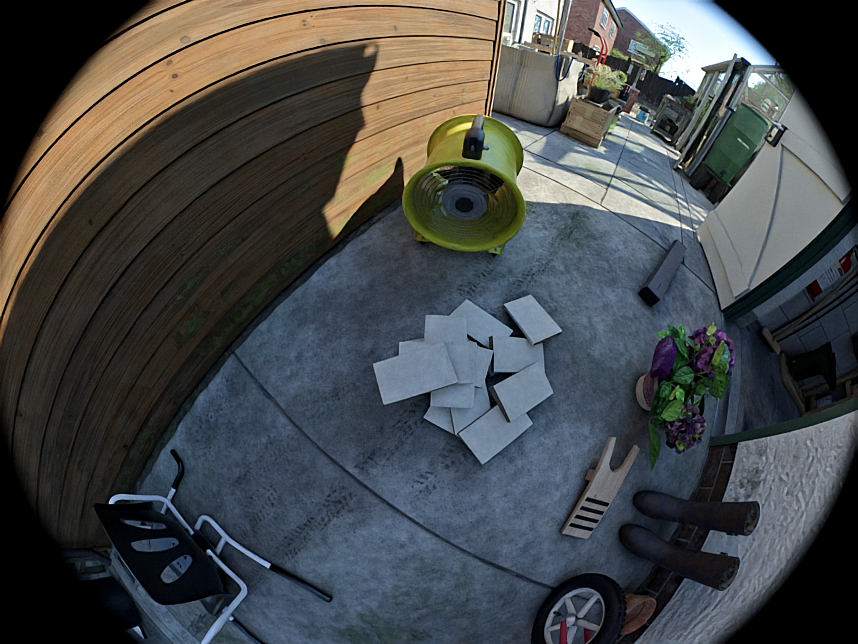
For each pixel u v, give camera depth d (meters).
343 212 0.849
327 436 0.639
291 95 0.393
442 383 0.570
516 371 0.685
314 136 0.539
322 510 0.544
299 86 0.384
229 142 0.366
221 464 0.569
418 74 0.599
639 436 0.627
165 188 0.305
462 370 0.602
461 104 0.874
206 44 0.138
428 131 0.871
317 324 0.786
